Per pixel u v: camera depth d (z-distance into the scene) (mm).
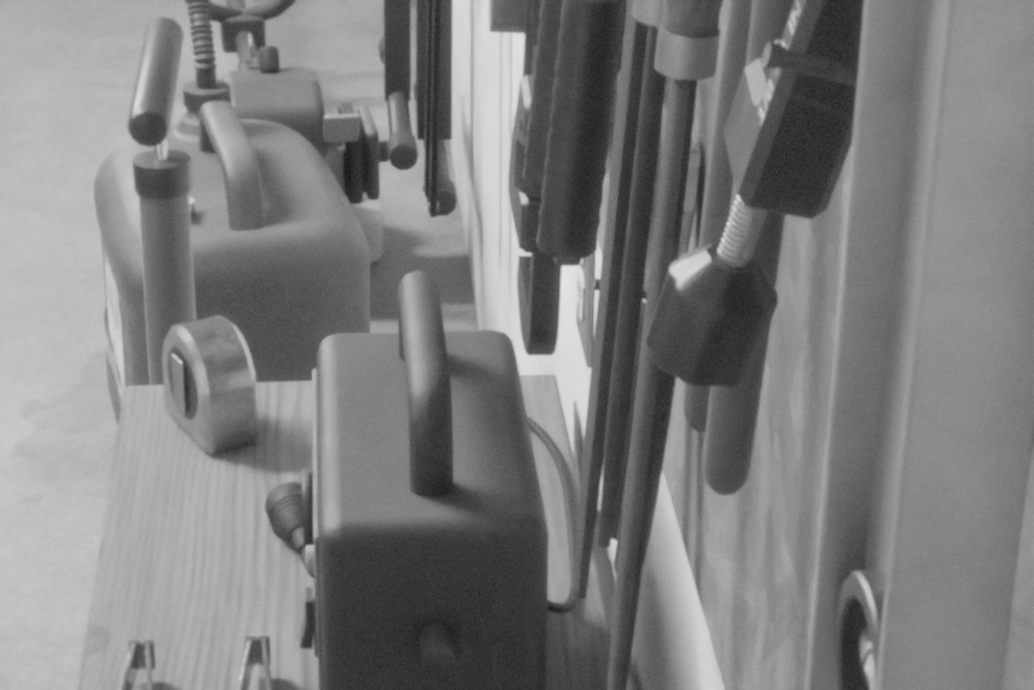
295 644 1370
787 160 565
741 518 931
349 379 1290
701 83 1003
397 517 1156
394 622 1168
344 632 1168
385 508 1163
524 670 1185
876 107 436
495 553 1156
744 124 579
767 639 881
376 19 3847
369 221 2921
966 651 424
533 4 1236
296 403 1646
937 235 390
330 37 3762
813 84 553
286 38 3755
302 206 2358
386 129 3389
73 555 2313
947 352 399
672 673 1223
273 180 2418
